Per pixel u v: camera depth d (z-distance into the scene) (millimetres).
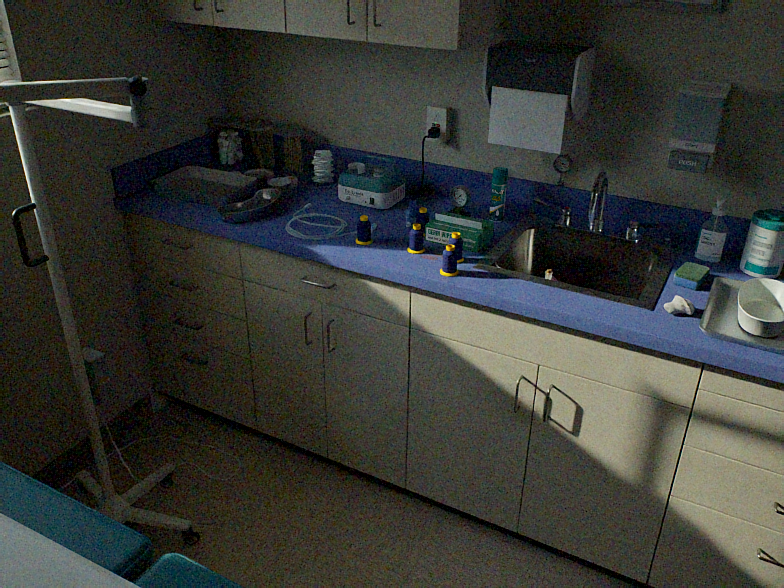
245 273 2267
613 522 1972
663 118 2015
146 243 2442
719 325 1693
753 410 1642
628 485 1897
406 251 2041
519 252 2162
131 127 2384
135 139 2411
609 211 2181
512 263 2121
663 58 1951
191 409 2843
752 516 1757
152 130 2468
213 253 2300
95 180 2306
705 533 1843
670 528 1889
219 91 2714
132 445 2652
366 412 2264
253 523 2324
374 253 2027
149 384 2756
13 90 1354
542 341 1839
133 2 2273
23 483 1412
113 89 1402
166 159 2529
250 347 2405
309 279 2144
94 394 2027
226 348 2469
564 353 1823
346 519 2342
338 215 2271
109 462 2571
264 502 2406
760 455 1680
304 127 2626
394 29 1938
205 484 2478
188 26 2500
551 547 2233
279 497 2427
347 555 2213
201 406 2682
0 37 1945
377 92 2420
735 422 1676
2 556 1254
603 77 2047
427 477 2253
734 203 2018
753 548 1793
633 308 1763
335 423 2357
